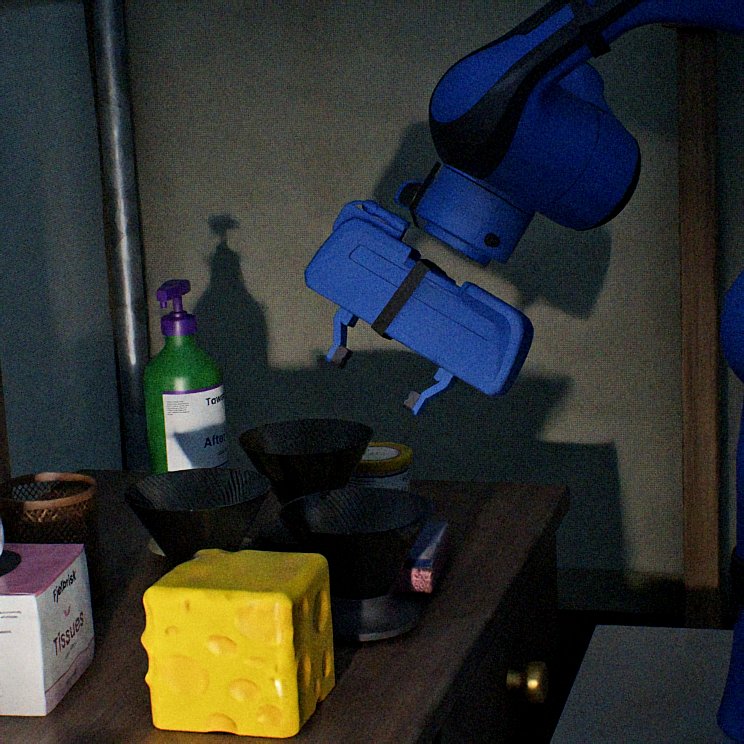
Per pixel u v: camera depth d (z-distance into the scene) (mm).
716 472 2102
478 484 1942
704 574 2131
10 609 1429
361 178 2190
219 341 2270
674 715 1670
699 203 2041
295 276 2232
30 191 2096
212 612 1380
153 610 1392
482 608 1616
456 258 2184
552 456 2206
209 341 2274
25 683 1440
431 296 1760
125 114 2194
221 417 1911
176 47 2203
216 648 1386
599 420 2182
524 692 1678
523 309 2177
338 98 2174
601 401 2177
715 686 1724
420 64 2143
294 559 1441
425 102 2152
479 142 1604
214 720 1401
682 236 2053
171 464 1900
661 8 1557
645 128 2096
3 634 1434
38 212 2116
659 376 2152
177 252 2261
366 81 2161
